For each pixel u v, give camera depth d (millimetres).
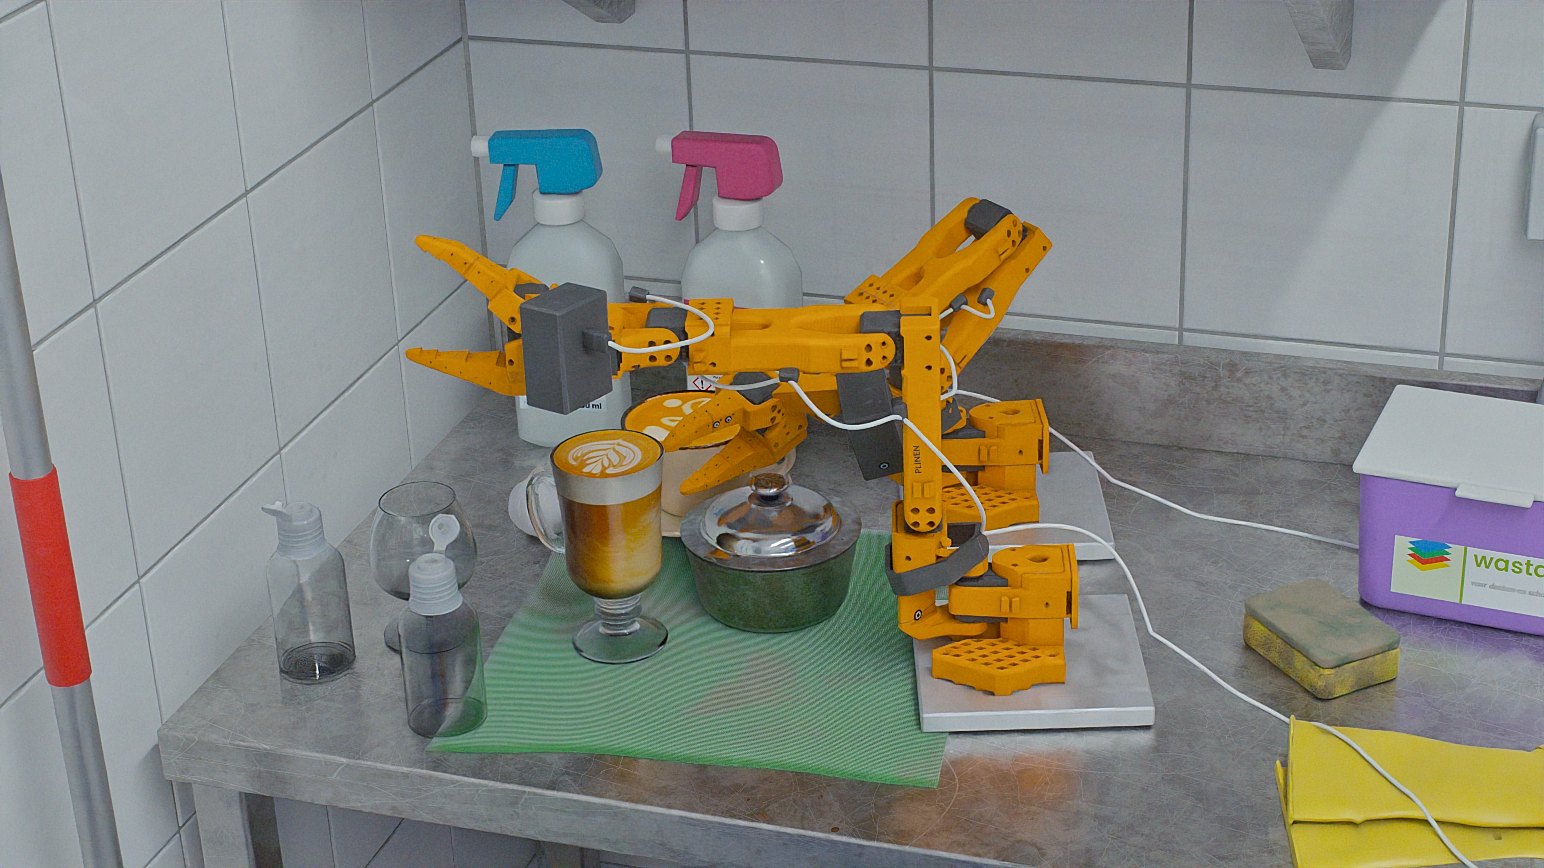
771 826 1627
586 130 2023
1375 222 1984
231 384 1852
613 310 1679
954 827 1618
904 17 2031
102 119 1660
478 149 2029
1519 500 1739
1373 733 1667
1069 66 2007
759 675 1786
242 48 1817
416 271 2119
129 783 1777
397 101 2054
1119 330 2088
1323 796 1606
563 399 1577
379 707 1768
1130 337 2087
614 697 1767
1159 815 1622
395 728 1743
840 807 1642
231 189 1823
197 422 1813
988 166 2063
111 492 1717
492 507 2024
